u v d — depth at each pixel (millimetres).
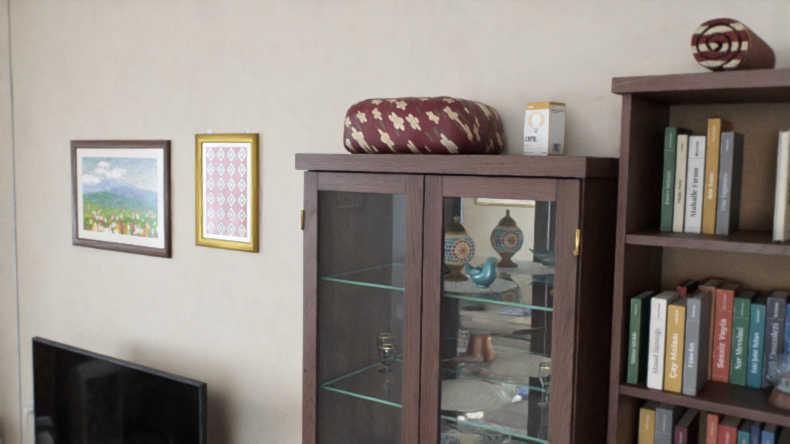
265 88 2350
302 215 1760
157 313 2739
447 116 1591
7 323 3378
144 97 2704
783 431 1449
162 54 2631
